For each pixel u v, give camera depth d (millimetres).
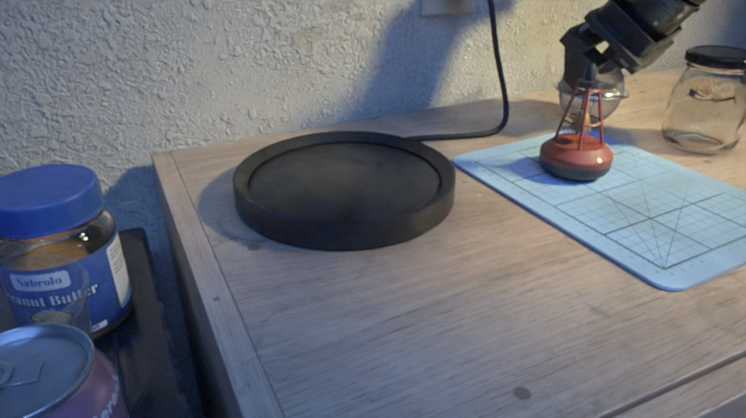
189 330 588
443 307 346
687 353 310
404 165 492
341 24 599
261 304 349
